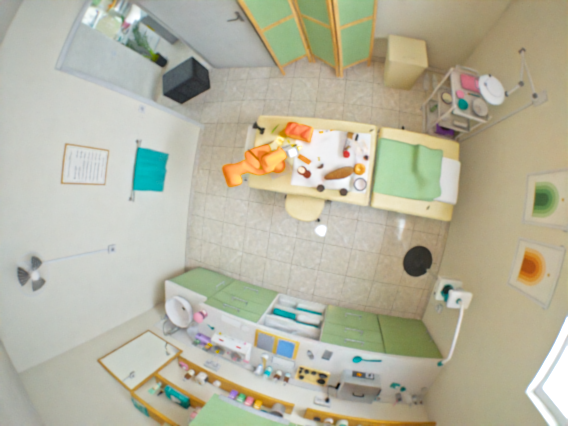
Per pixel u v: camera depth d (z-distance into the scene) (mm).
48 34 631
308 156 1732
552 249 537
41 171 962
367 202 1621
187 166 2678
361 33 1518
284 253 2562
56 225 1144
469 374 896
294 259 2529
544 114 582
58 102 953
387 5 1200
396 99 2068
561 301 400
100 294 1595
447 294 1140
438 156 1351
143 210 2091
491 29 875
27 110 731
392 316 2097
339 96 2263
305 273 2498
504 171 1053
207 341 1818
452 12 961
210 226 2852
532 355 458
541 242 628
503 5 582
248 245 2696
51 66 781
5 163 664
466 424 637
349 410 1294
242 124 2638
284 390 1515
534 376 371
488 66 1086
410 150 1463
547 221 601
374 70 2109
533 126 701
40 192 979
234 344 1720
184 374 1476
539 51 465
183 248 2872
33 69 655
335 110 2290
